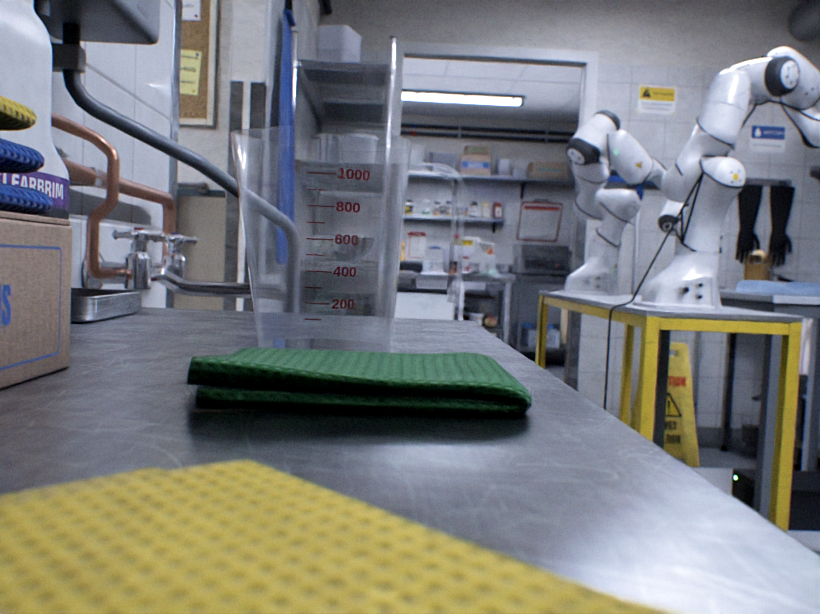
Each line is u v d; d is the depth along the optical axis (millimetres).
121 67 1137
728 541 178
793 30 4207
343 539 134
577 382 4313
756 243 4266
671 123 4250
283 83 2596
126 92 1163
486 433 283
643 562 163
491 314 5504
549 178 7739
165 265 1169
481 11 4184
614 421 316
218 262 2559
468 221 8038
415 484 213
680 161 2037
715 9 4222
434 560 126
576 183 4323
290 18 2649
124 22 811
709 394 4341
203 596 110
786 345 1863
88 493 152
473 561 126
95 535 132
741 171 1902
